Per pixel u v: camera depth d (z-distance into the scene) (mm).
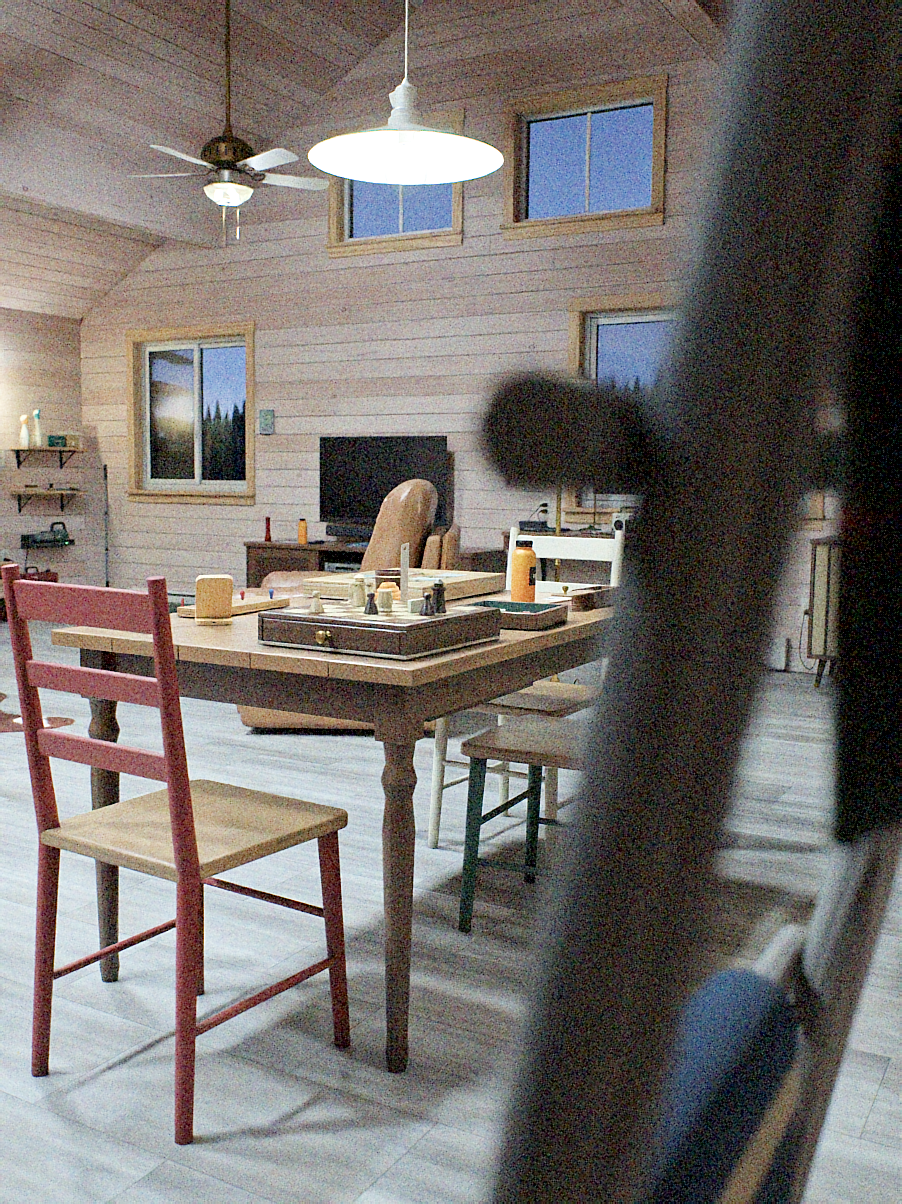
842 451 307
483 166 2631
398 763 1975
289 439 7968
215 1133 1848
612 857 251
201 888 2304
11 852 3208
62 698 5411
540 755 2562
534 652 2427
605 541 3375
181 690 2223
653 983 255
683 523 238
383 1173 1747
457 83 7097
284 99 7448
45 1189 1694
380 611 2139
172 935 2645
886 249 324
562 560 7026
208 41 6633
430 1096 1968
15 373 8370
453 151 2606
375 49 7364
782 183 224
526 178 7023
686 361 237
